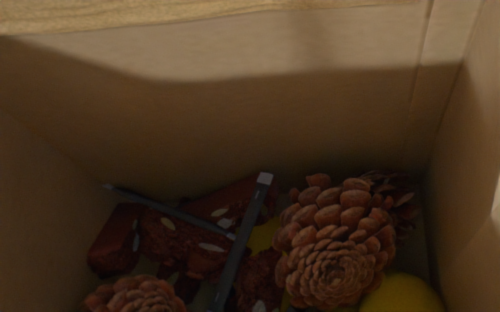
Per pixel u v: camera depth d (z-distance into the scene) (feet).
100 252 1.464
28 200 1.220
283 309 1.600
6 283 1.109
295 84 1.144
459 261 1.126
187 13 0.878
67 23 0.881
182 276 1.674
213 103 1.191
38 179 1.270
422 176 1.750
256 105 1.219
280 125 1.329
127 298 1.265
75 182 1.447
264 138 1.397
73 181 1.437
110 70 1.037
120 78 1.066
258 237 1.595
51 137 1.302
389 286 1.394
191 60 1.022
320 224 1.318
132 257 1.551
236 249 1.494
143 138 1.344
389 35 0.988
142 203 1.589
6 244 1.125
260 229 1.613
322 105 1.242
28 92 1.095
